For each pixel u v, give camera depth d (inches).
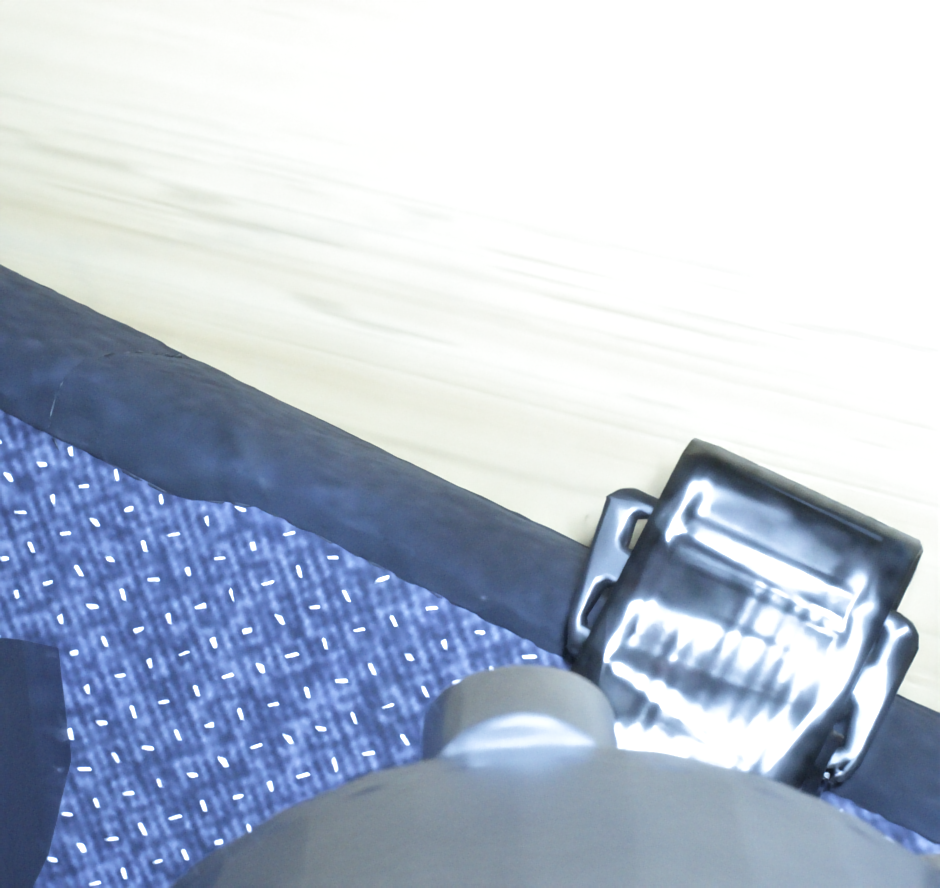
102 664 9.02
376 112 9.81
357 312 9.93
